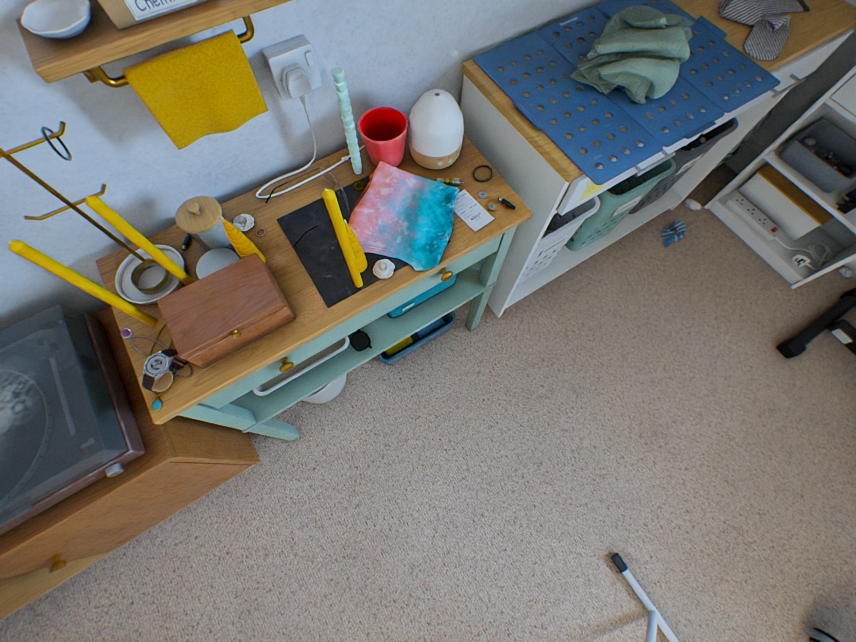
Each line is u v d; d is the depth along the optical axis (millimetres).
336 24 742
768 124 1747
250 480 1367
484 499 1358
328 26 737
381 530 1316
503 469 1397
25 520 752
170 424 880
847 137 1474
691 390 1519
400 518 1331
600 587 1265
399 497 1355
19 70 554
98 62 503
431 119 808
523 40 982
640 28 885
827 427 1475
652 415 1480
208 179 856
